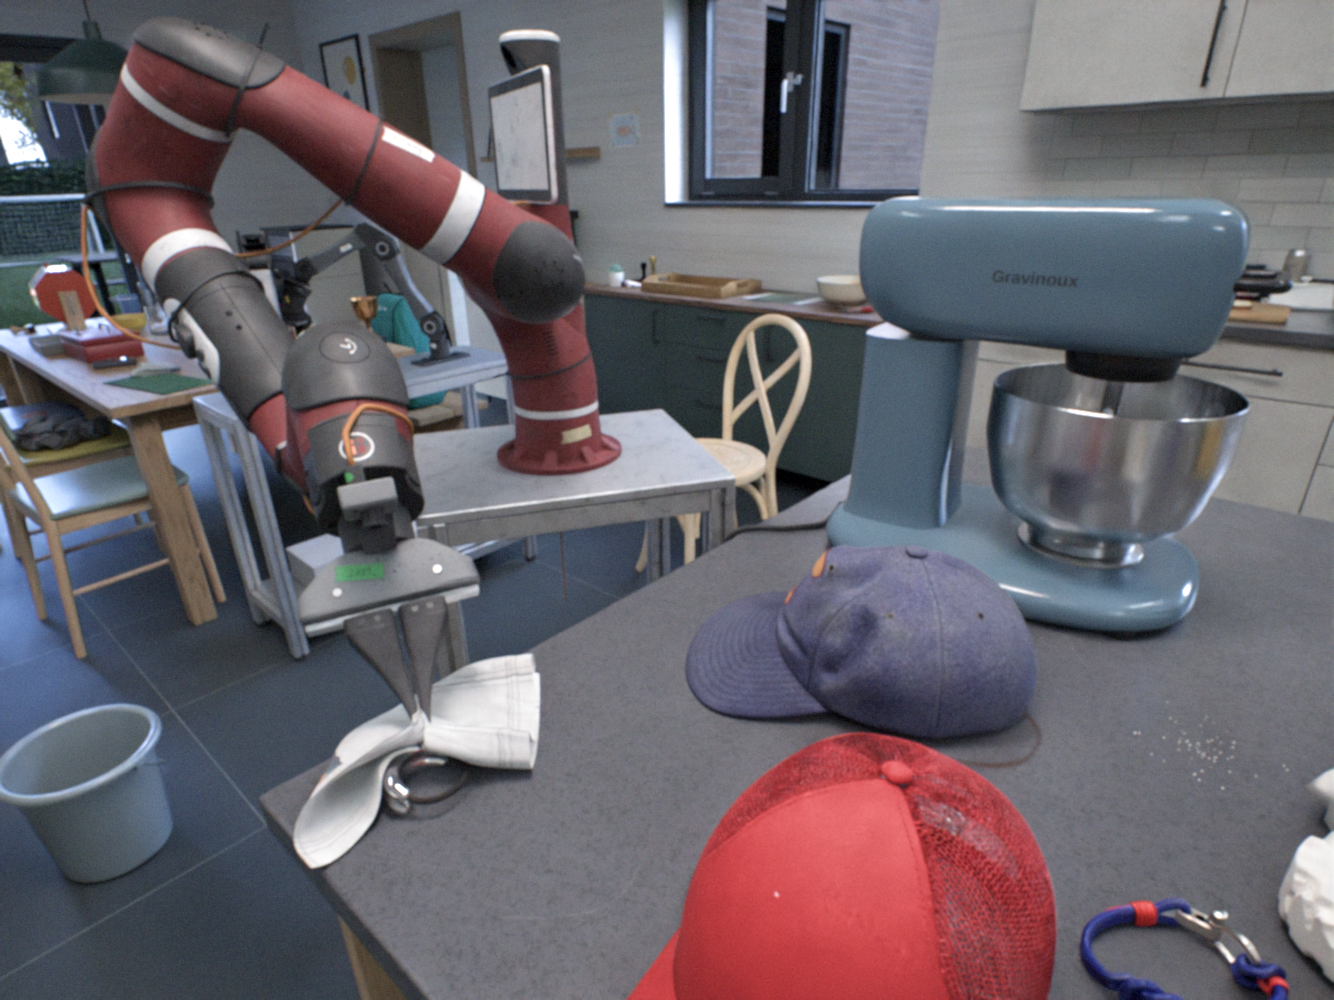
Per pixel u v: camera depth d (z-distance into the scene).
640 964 0.396
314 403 0.574
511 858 0.460
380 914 0.426
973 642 0.524
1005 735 0.550
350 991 1.339
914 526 0.782
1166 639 0.656
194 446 4.164
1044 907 0.332
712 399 3.380
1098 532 0.655
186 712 2.058
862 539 0.773
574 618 2.455
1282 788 0.497
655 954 0.401
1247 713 0.566
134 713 1.641
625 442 1.343
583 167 4.039
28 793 1.546
